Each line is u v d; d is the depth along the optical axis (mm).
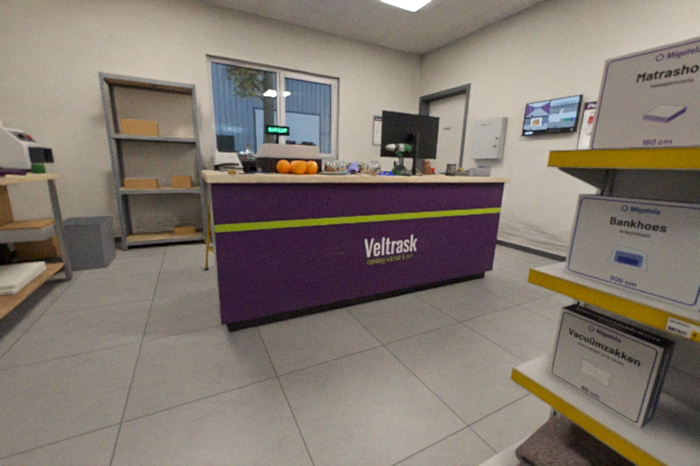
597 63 2915
